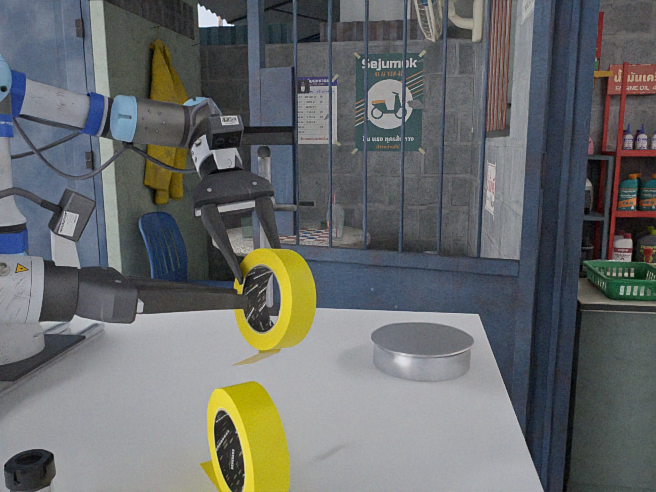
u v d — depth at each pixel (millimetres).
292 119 1678
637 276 1792
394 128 3742
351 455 653
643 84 3440
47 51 2762
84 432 707
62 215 536
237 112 3887
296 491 586
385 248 3893
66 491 587
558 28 1412
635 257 3537
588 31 1403
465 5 4012
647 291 1667
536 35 1394
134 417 745
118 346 1004
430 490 587
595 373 1626
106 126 885
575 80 1427
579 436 1665
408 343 889
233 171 801
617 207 3386
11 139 2871
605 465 1668
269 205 771
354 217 3890
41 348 908
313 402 786
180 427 718
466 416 744
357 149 3802
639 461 1651
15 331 865
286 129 1125
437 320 1143
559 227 1483
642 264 1786
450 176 3747
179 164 3266
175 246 3537
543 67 1399
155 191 3252
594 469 1675
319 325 1114
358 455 653
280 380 858
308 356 954
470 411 758
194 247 3836
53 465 542
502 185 2229
